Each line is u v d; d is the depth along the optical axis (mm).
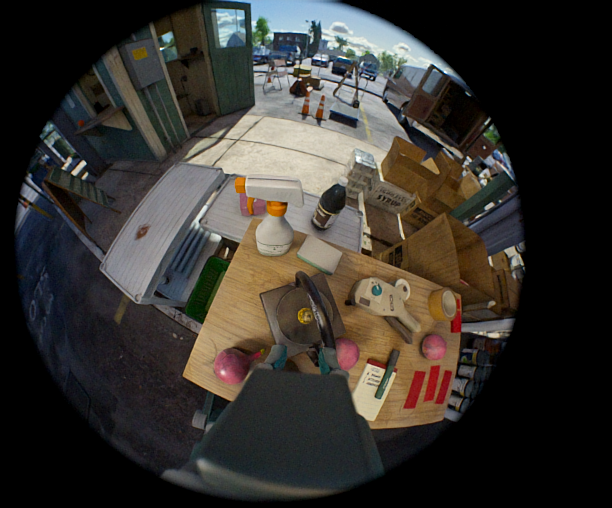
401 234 1268
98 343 784
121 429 474
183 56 1295
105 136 1353
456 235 468
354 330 304
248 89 2152
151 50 595
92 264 1086
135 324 904
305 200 801
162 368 791
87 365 668
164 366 799
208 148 1783
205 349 286
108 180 1654
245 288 346
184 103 2222
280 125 2070
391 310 284
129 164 1777
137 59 563
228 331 305
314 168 1599
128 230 647
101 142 1501
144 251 600
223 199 799
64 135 847
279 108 2456
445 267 383
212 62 1347
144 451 421
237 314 321
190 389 748
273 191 186
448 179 899
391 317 286
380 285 309
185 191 745
